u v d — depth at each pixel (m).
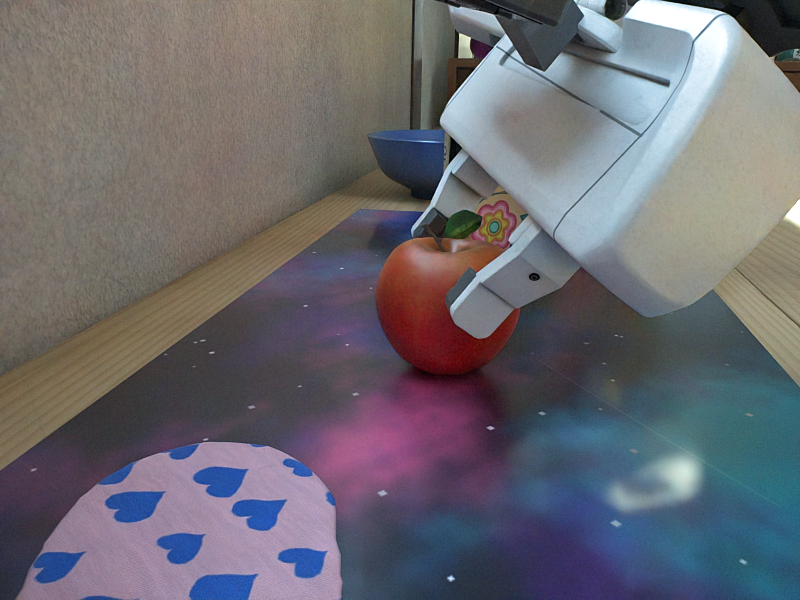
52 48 0.314
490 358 0.280
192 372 0.289
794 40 0.226
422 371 0.294
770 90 0.174
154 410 0.255
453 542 0.185
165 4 0.407
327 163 0.762
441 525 0.192
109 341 0.326
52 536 0.182
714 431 0.247
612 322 0.358
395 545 0.183
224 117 0.496
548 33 0.236
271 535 0.183
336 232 0.559
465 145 0.298
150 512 0.191
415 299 0.264
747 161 0.175
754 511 0.201
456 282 0.261
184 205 0.447
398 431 0.243
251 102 0.542
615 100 0.217
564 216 0.198
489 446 0.234
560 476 0.217
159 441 0.234
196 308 0.375
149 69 0.395
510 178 0.242
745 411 0.262
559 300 0.393
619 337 0.337
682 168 0.171
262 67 0.559
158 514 0.190
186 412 0.254
